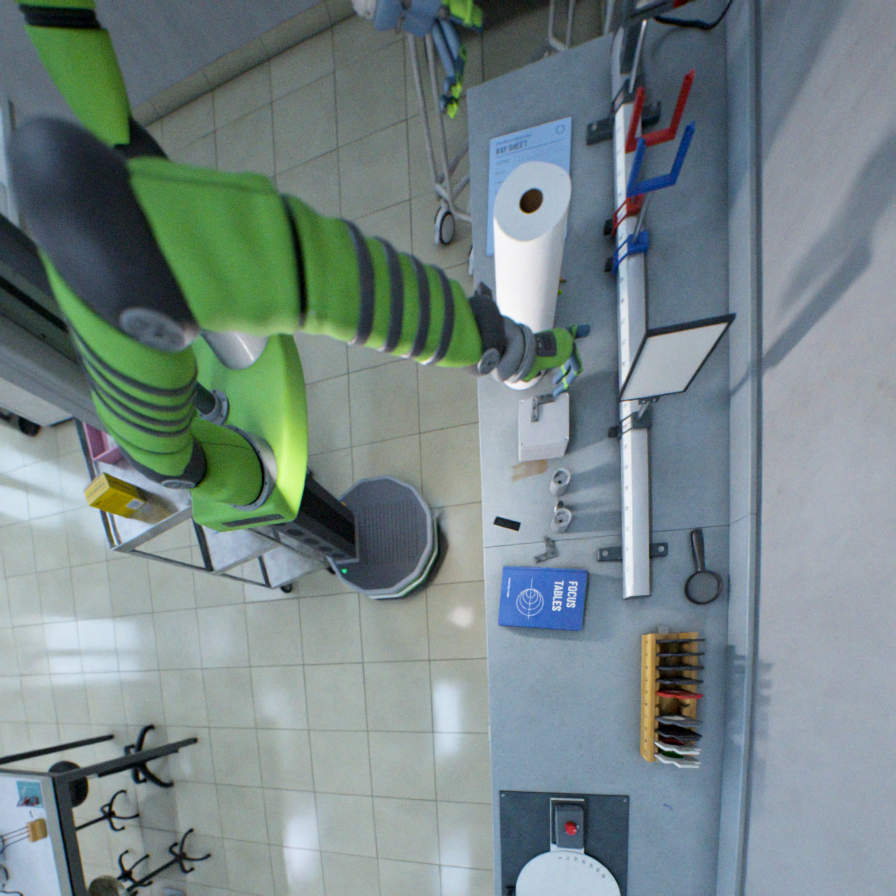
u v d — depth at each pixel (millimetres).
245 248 207
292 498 687
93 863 2451
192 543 1959
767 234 543
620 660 728
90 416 542
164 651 2085
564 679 757
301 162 1601
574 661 749
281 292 231
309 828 1967
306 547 1630
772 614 582
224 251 205
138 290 200
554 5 1038
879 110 368
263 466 611
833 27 410
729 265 610
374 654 1766
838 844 464
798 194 480
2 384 1774
